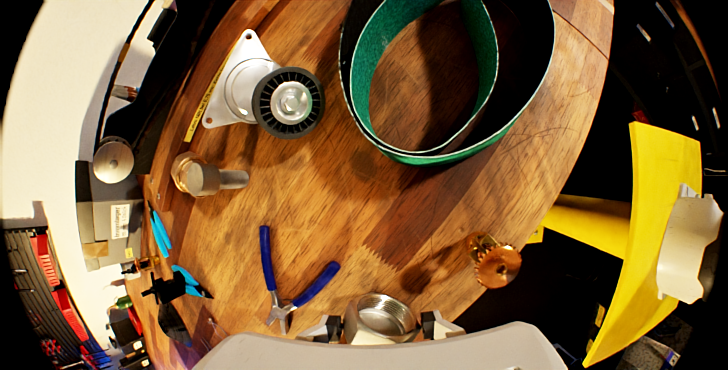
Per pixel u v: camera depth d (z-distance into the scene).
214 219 0.229
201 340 0.244
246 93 0.150
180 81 0.206
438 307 0.162
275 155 0.203
